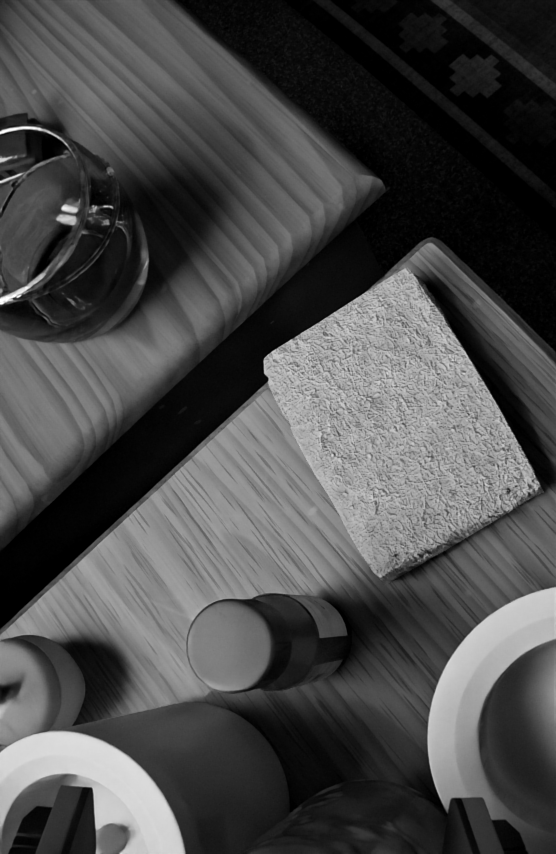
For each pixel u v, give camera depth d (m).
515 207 1.118
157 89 0.400
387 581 0.327
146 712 0.305
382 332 0.332
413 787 0.311
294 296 0.419
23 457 0.382
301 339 0.346
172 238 0.380
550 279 1.084
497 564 0.319
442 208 1.150
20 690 0.323
